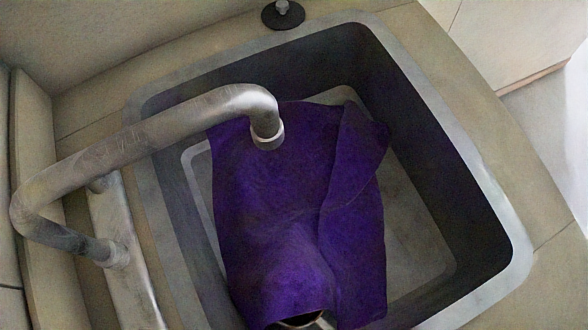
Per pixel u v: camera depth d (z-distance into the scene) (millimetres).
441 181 472
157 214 388
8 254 272
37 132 387
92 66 459
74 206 395
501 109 436
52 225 235
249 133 588
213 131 578
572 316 328
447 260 519
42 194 183
